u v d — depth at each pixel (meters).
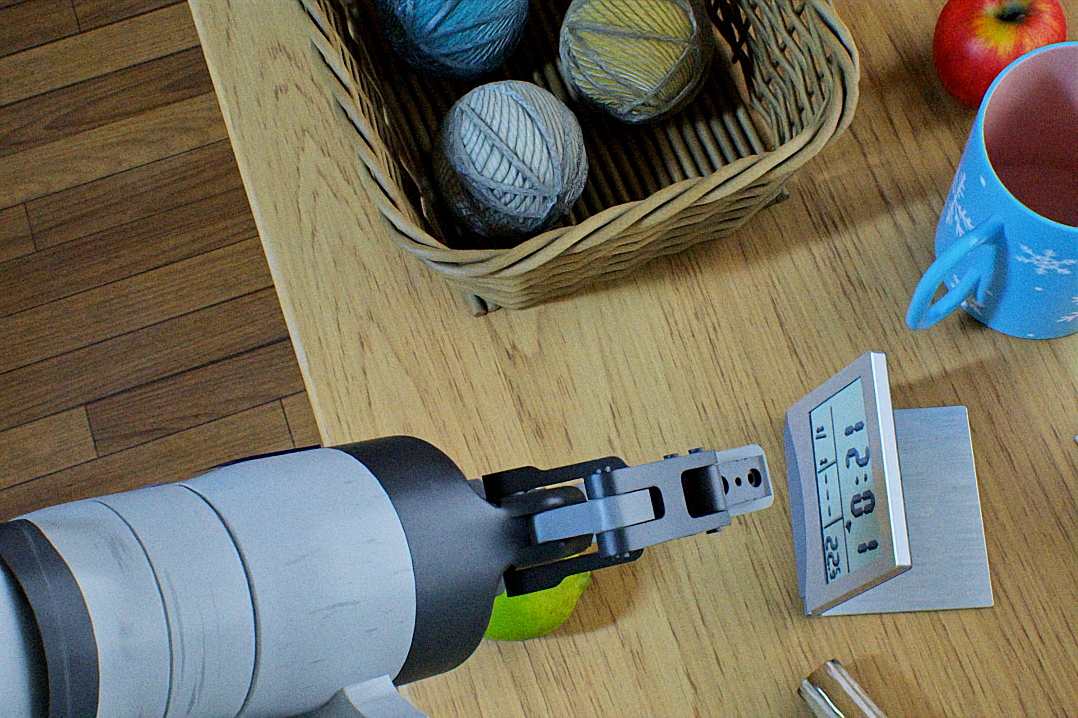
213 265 1.761
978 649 0.843
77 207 1.791
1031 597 0.850
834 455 0.835
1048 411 0.883
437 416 0.896
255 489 0.510
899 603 0.851
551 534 0.550
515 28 0.918
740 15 0.933
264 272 1.756
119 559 0.472
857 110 0.948
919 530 0.863
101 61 1.850
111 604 0.464
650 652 0.849
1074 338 0.896
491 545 0.541
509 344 0.908
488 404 0.897
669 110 0.910
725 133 0.939
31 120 1.829
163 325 1.741
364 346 0.911
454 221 0.927
